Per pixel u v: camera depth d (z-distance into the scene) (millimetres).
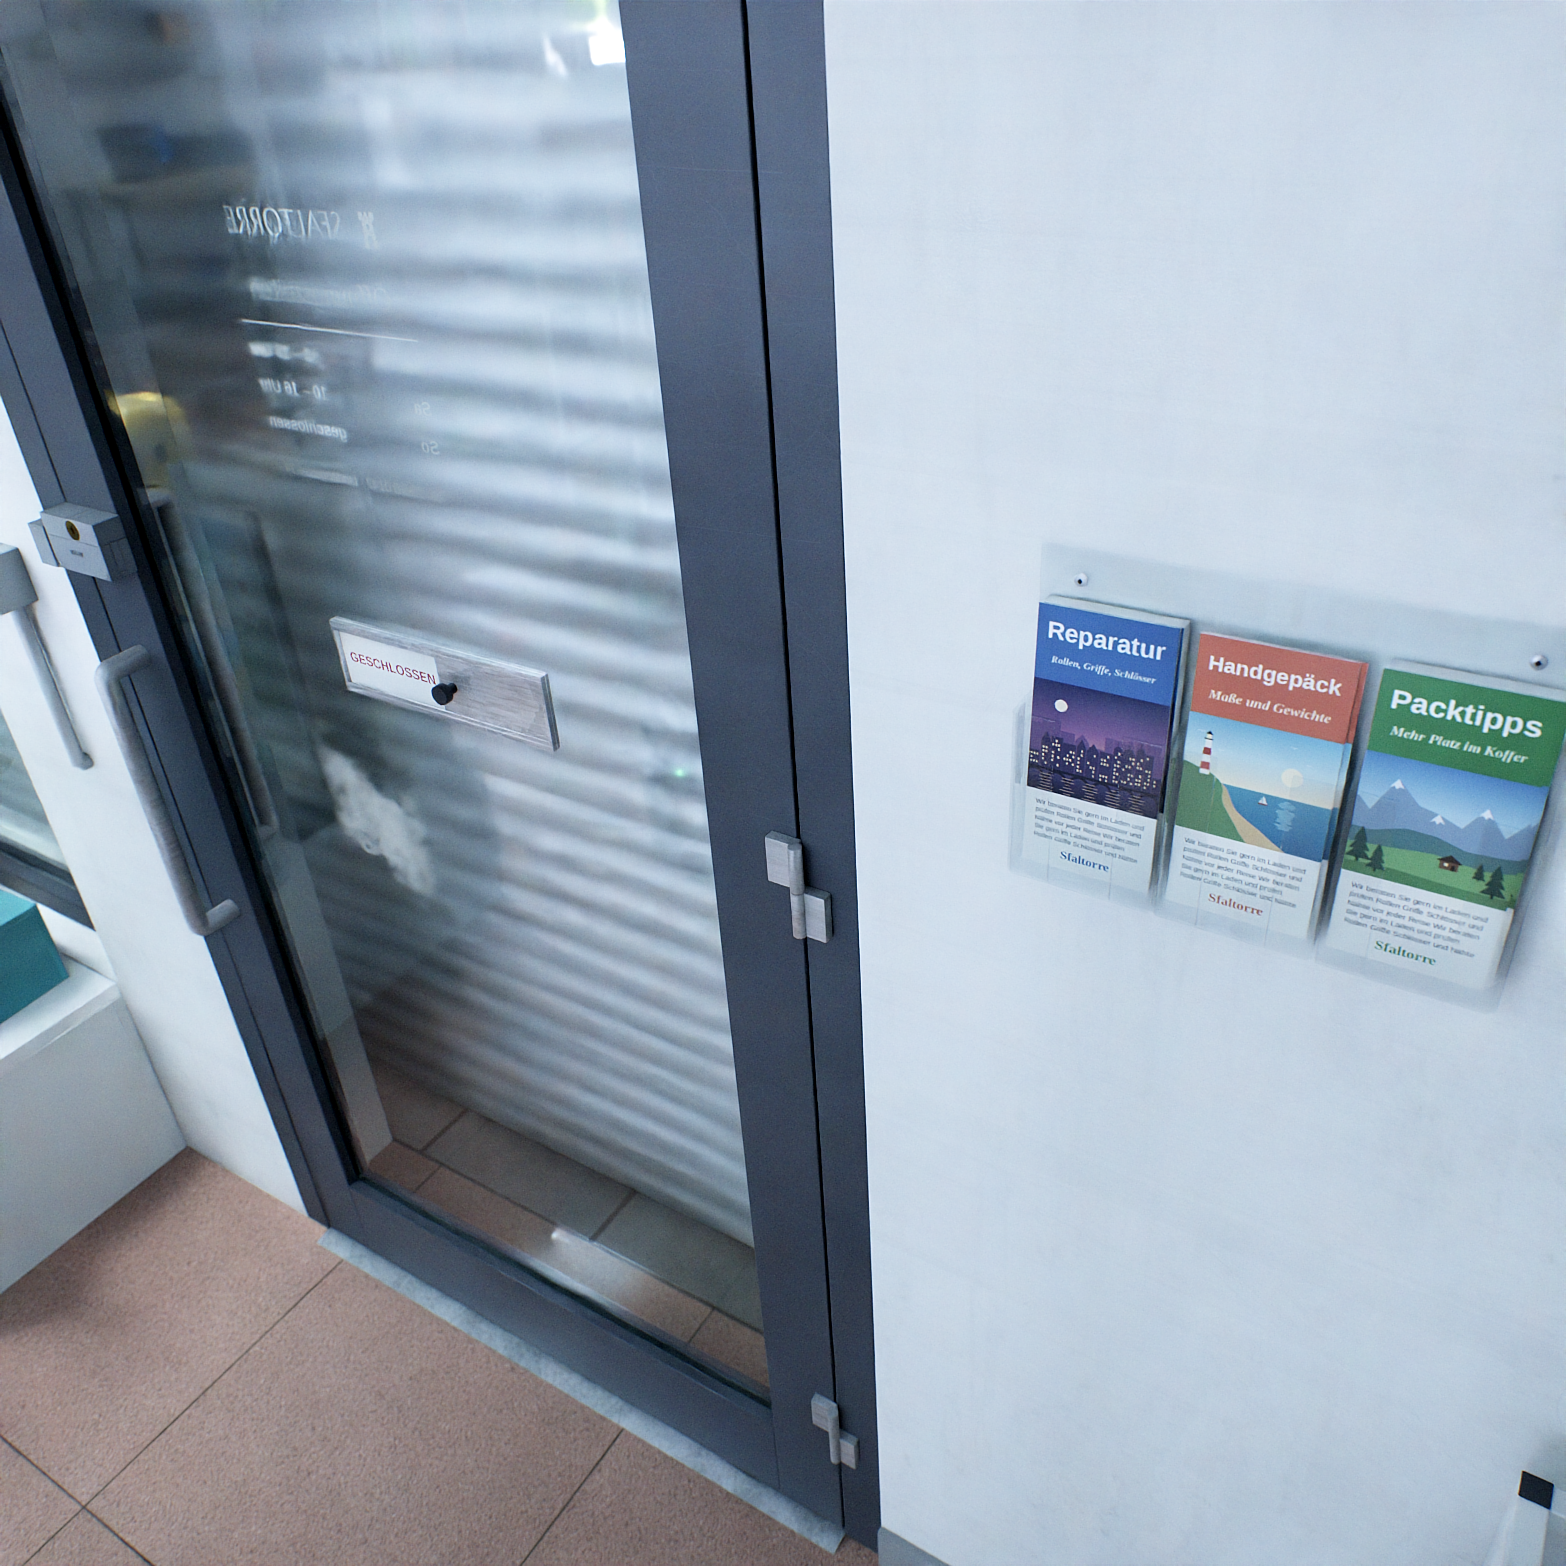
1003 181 809
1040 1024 1137
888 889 1157
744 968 1319
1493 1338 1038
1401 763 827
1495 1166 961
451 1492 1882
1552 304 689
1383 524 787
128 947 2159
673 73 892
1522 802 798
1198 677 875
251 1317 2147
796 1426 1724
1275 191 732
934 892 1129
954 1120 1259
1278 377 779
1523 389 714
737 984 1338
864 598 1019
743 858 1240
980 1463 1528
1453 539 770
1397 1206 1026
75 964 2307
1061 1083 1158
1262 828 898
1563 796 807
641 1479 1881
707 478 1044
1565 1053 888
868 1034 1266
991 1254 1328
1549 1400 1038
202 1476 1923
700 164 914
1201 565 860
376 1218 2150
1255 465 810
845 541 1002
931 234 850
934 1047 1224
